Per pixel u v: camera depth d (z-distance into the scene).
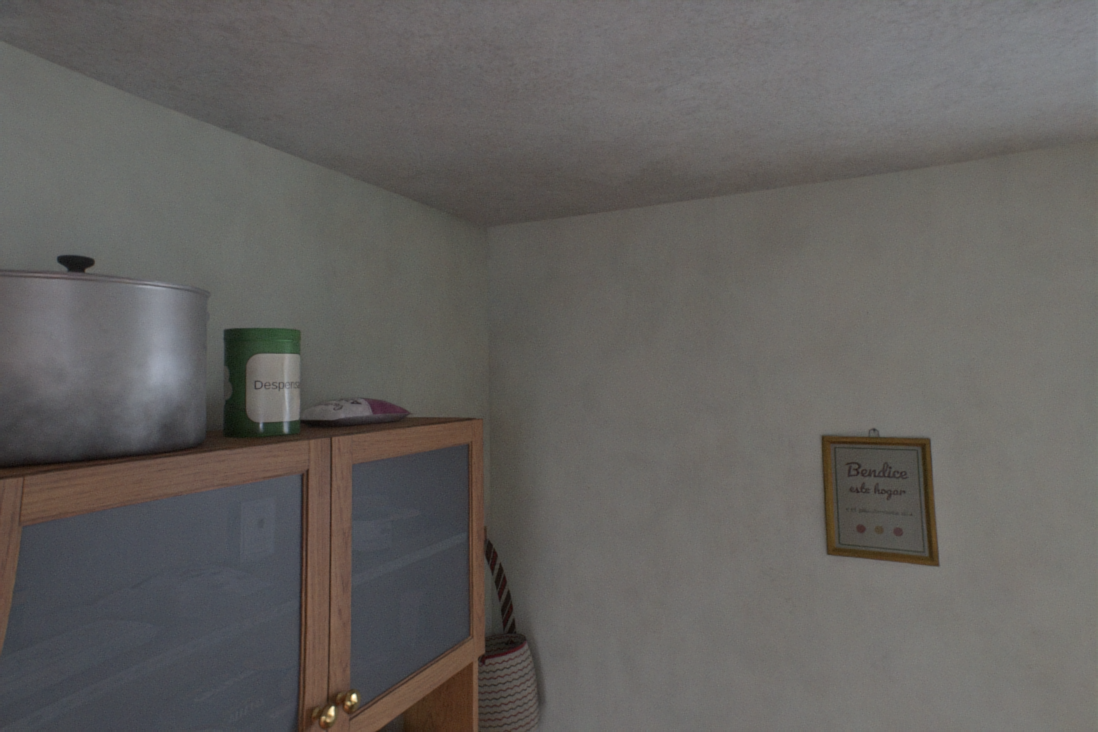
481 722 1.945
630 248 2.064
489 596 2.216
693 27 1.013
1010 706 1.643
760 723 1.860
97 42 1.062
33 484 0.736
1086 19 1.084
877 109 1.348
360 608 1.161
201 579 0.902
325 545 1.083
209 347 1.337
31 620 0.747
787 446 1.852
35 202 1.096
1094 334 1.594
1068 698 1.607
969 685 1.671
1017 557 1.636
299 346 1.180
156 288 0.884
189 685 0.889
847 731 1.773
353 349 1.690
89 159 1.164
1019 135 1.543
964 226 1.699
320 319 1.596
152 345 0.876
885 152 1.610
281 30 1.006
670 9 0.963
